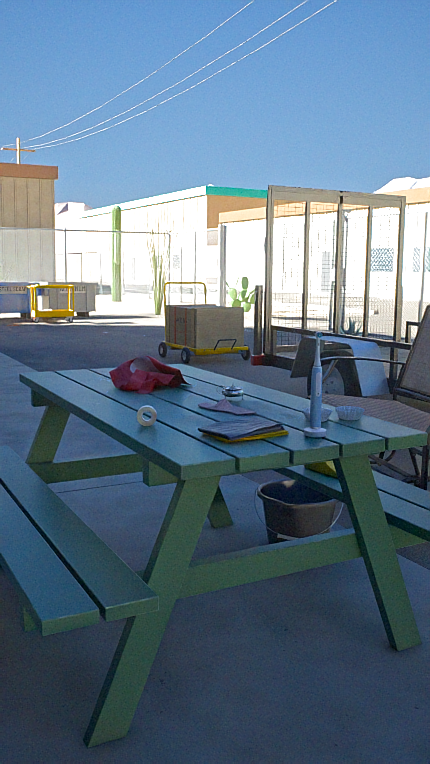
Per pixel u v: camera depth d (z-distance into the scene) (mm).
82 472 2800
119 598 1545
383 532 2044
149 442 1738
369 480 1990
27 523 1992
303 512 2781
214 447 1713
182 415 2061
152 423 1915
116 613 1517
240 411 2099
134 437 1787
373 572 2052
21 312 15719
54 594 1559
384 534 2047
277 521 2841
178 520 1720
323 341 5532
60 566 1707
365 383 4856
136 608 1538
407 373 3932
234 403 2253
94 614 1493
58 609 1490
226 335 8735
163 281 17454
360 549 2058
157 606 1562
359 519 1993
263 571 1909
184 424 1942
